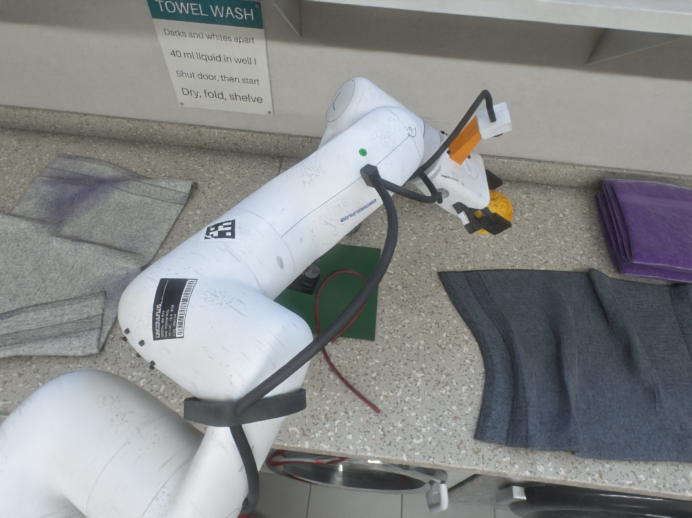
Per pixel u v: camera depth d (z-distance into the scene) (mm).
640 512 880
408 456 673
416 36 784
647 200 896
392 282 850
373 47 809
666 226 853
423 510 1425
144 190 931
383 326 796
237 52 841
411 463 682
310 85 888
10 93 988
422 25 767
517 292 842
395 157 409
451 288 839
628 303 837
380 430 693
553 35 757
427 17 755
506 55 794
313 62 846
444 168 557
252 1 760
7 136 1038
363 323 793
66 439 300
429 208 961
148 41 848
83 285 814
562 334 767
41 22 840
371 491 1209
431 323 803
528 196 993
